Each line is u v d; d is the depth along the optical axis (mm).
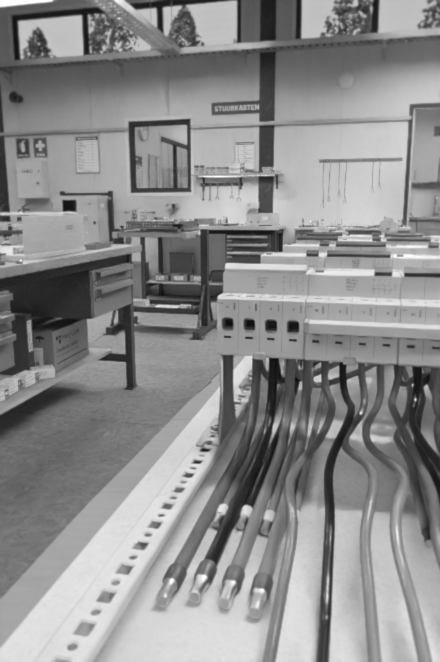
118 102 6876
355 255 621
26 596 390
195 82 6601
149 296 7059
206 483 501
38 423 2897
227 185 6736
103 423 2894
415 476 468
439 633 324
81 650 274
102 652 311
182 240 7012
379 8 6010
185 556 378
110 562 342
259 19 6295
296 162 6493
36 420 2939
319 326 438
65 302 2907
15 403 2532
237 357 1013
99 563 389
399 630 326
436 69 5956
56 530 1934
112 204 7043
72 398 3277
